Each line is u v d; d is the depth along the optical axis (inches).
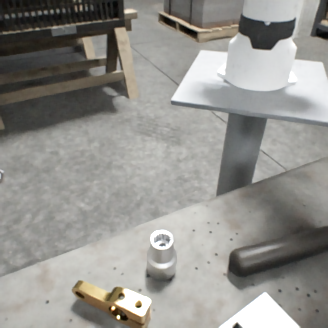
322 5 142.27
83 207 59.74
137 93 97.29
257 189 16.37
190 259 12.91
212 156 73.43
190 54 129.47
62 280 12.10
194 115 89.06
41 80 106.16
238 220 14.64
